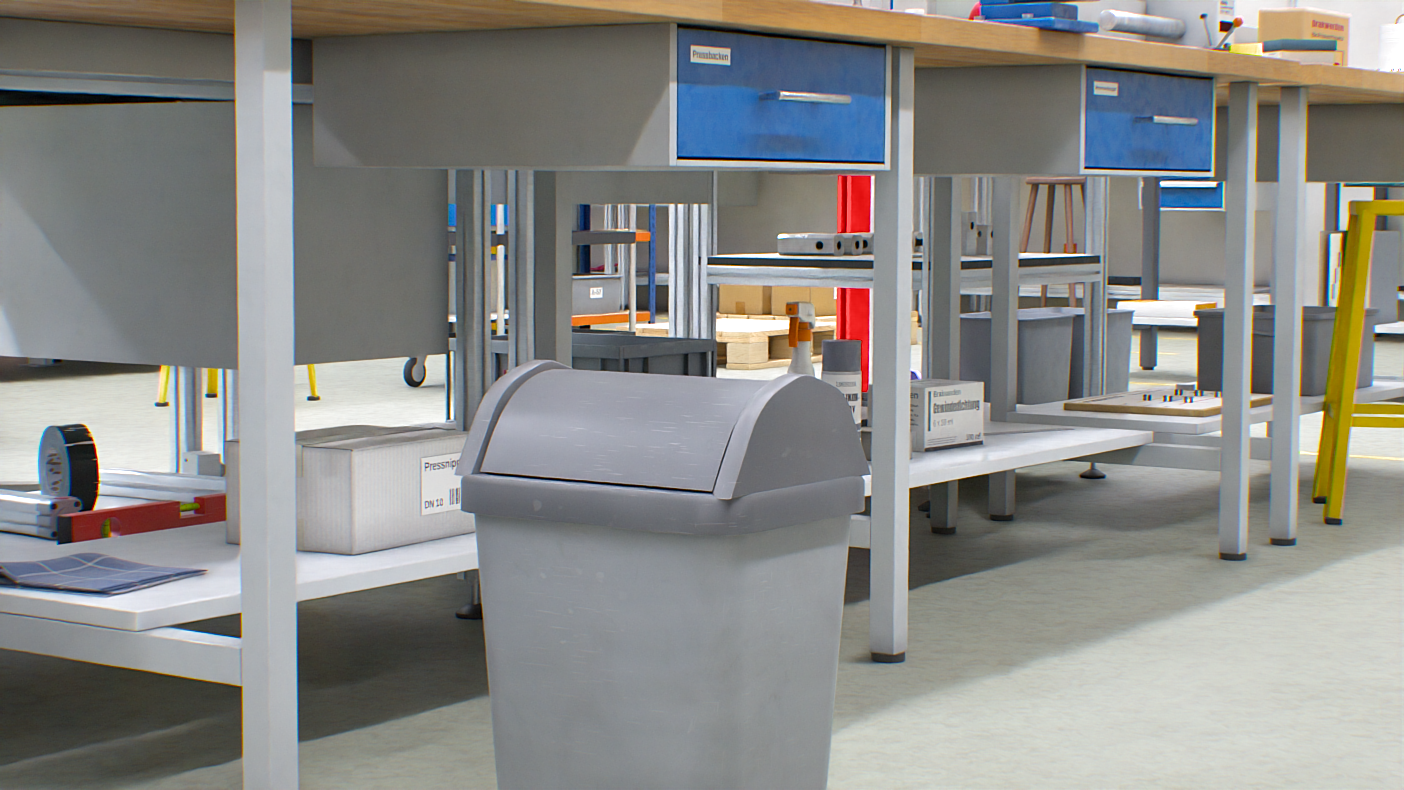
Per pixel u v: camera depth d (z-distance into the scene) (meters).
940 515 4.890
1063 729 3.108
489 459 2.325
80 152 3.659
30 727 3.089
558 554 2.268
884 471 3.522
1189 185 11.597
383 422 7.197
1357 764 2.924
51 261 3.710
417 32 3.208
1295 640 3.738
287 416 2.511
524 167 3.289
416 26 3.092
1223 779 2.846
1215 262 12.353
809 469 2.259
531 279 3.971
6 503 3.504
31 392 8.201
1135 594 4.162
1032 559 4.556
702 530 2.166
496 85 3.153
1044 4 3.692
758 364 9.457
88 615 2.655
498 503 2.288
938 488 4.888
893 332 3.499
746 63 3.135
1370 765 2.919
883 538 3.531
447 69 3.196
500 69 3.147
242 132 2.481
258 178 2.473
